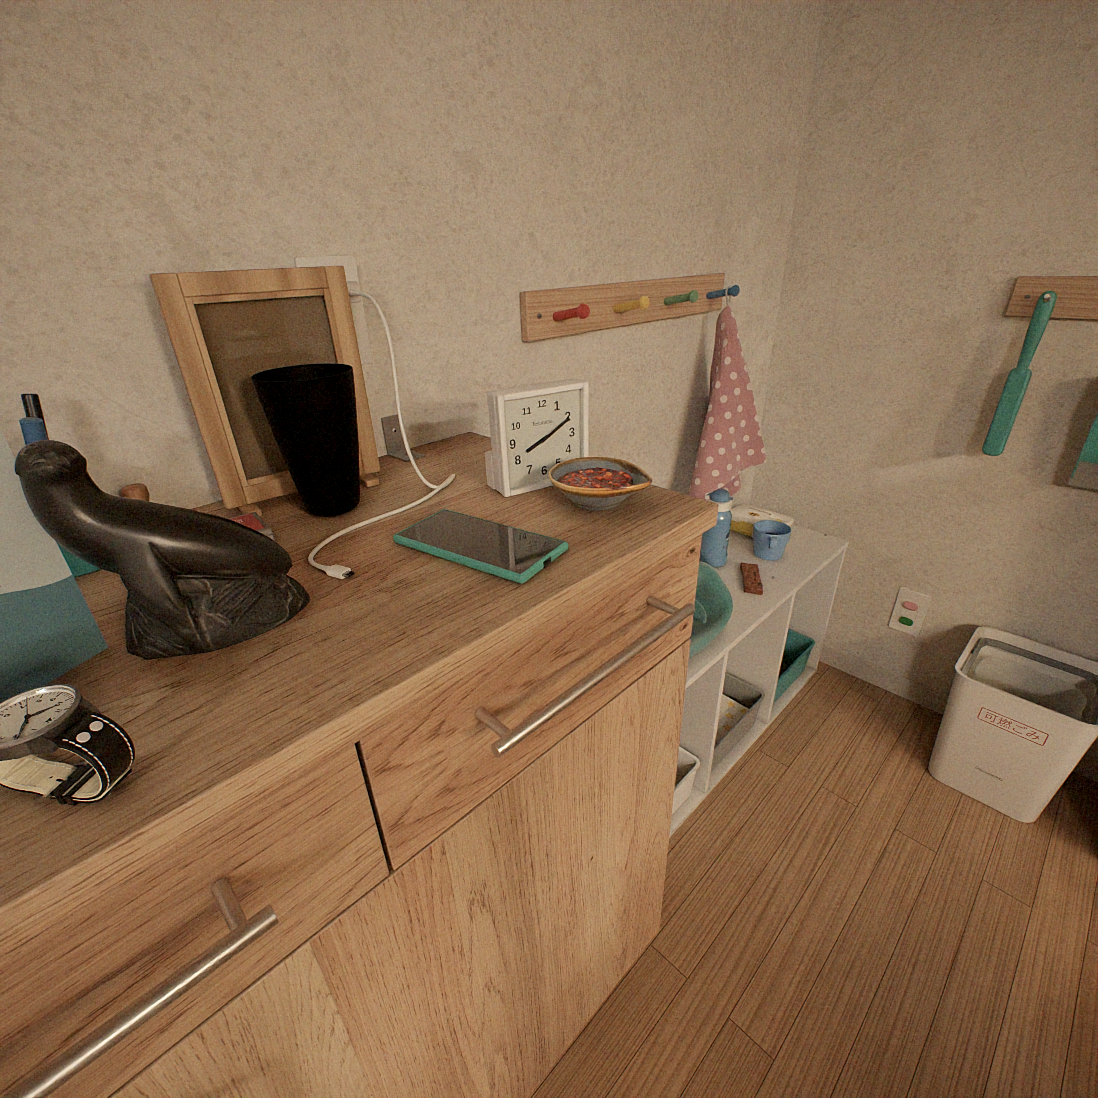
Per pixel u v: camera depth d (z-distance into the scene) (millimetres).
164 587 359
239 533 390
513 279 816
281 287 547
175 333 508
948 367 1189
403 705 357
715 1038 869
